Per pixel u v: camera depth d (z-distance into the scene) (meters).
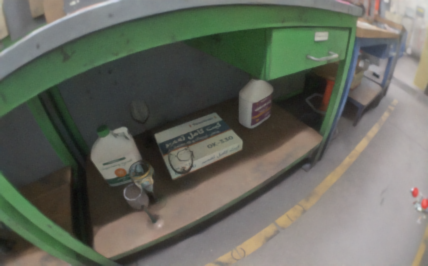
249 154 0.859
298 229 0.760
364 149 1.083
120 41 0.230
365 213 0.741
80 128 0.827
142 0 0.203
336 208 0.805
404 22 3.417
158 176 0.791
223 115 1.102
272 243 0.727
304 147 0.863
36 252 0.449
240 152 0.872
